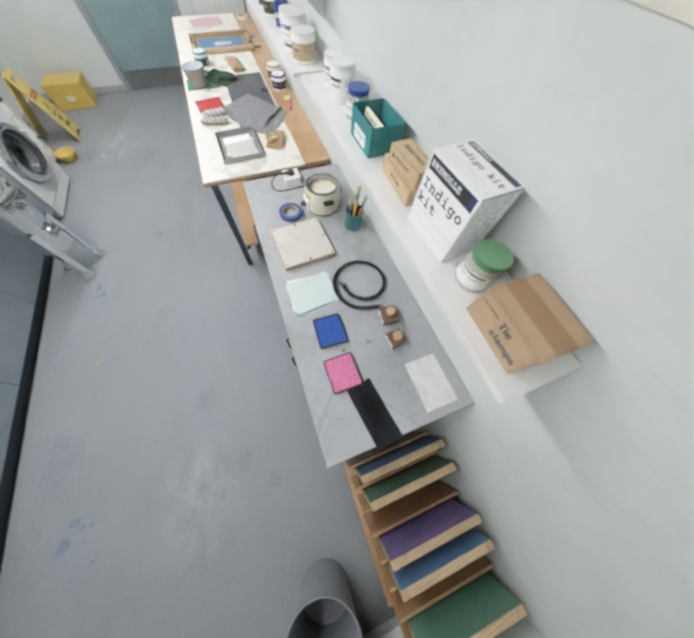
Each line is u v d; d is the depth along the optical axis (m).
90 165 2.733
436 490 1.323
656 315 0.384
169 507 1.423
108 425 1.599
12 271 1.743
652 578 0.504
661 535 0.466
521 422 0.715
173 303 2.011
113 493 1.442
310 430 1.631
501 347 0.486
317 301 1.057
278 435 1.611
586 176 0.414
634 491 0.487
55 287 2.035
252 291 2.090
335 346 0.976
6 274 1.699
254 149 1.582
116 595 1.257
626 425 0.467
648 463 0.452
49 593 1.251
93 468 1.493
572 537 0.665
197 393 1.707
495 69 0.499
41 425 1.584
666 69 0.310
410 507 1.250
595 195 0.410
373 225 1.279
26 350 1.733
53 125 3.040
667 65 0.308
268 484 1.490
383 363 0.952
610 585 0.599
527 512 0.807
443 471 1.085
